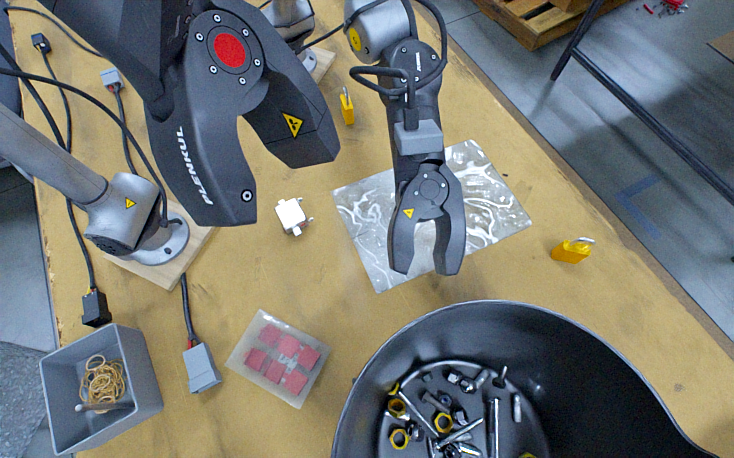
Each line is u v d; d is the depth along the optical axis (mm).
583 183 1722
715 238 1601
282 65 223
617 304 600
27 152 388
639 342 574
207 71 190
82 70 845
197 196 219
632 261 632
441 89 808
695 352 567
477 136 751
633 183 1725
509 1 2283
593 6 1636
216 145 195
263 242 655
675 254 1571
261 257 642
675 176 1739
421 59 406
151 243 589
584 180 1735
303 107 243
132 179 537
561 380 447
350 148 742
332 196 694
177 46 179
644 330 582
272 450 517
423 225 665
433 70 409
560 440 483
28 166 400
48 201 696
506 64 2070
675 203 1677
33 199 1723
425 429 522
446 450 493
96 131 768
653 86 1987
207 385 552
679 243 1592
